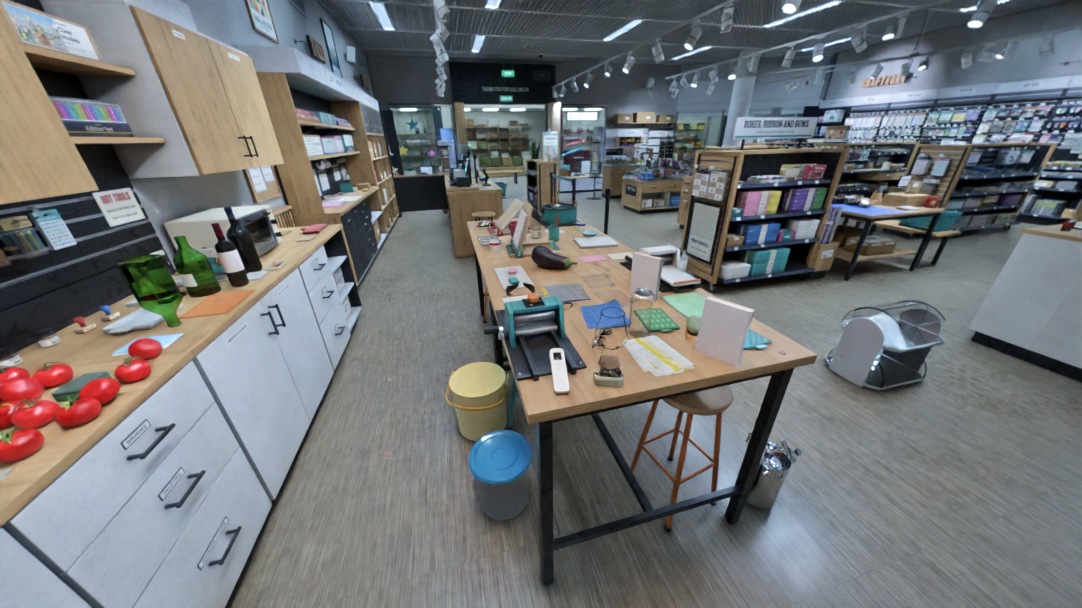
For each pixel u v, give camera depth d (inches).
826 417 80.58
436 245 220.09
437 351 109.06
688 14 243.60
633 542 56.51
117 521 34.46
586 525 59.15
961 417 79.71
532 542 56.81
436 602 49.62
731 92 409.04
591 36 293.41
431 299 145.03
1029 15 244.61
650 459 71.04
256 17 126.75
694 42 163.49
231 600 50.21
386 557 55.14
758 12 242.71
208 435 47.60
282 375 68.27
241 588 51.56
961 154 195.85
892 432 76.15
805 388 89.93
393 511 62.01
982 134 271.80
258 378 60.47
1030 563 52.48
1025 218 245.01
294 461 72.17
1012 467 67.57
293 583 52.06
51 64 51.86
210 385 49.48
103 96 61.50
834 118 361.67
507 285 64.36
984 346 105.79
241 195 103.53
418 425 80.75
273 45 138.86
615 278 67.40
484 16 240.07
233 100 83.82
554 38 293.56
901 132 318.25
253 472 55.87
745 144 331.47
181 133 66.58
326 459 72.49
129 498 35.94
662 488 65.12
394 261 192.17
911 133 313.25
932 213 151.37
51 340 47.65
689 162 298.29
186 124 67.14
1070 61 231.12
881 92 332.74
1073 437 73.82
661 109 430.28
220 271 73.39
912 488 64.05
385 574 52.96
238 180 103.00
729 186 128.77
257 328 62.10
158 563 38.08
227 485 49.86
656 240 221.16
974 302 133.10
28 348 47.67
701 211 144.52
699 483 65.90
